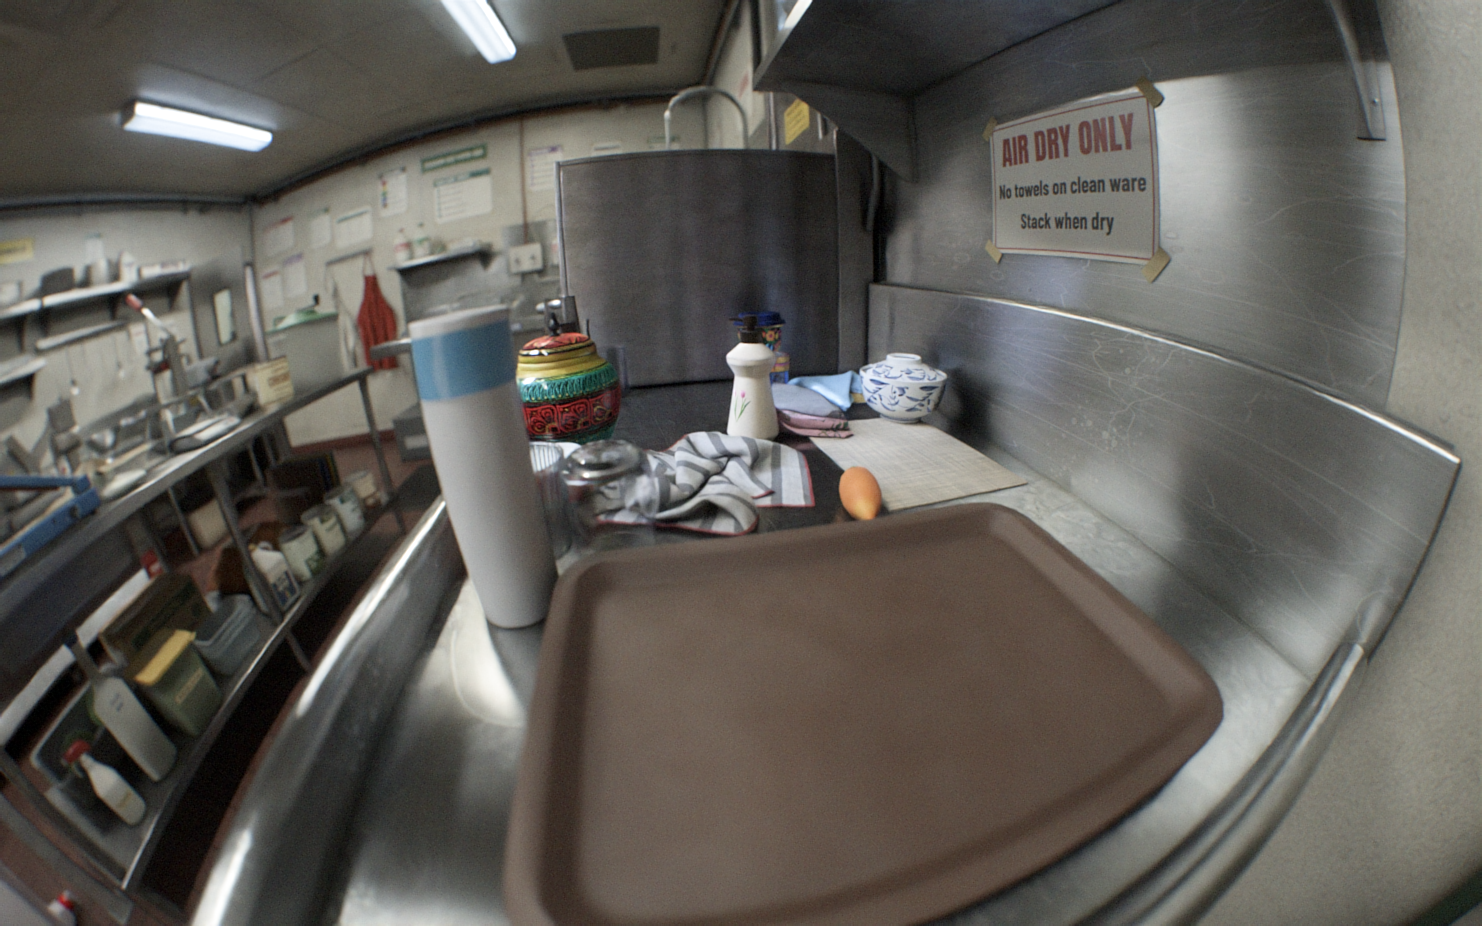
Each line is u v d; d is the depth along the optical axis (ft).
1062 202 1.408
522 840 0.491
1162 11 0.571
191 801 1.831
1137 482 1.219
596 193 2.715
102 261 3.081
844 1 1.232
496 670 0.939
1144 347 1.119
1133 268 1.162
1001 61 1.417
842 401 2.563
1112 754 0.549
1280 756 0.297
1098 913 0.280
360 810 0.549
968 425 2.269
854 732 0.725
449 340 0.800
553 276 11.300
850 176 2.888
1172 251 0.972
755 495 1.674
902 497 1.618
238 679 2.739
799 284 3.162
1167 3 0.533
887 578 1.128
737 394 2.094
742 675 0.874
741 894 0.472
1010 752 0.623
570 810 0.583
